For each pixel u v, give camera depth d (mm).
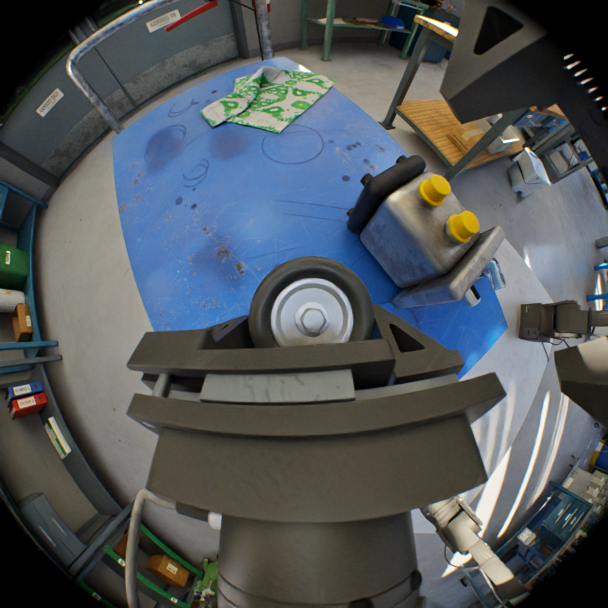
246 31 841
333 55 1219
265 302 91
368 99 1156
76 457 656
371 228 204
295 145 274
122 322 970
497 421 365
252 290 256
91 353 941
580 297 1146
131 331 970
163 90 1121
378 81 1192
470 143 807
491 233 145
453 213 156
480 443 360
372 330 96
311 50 1220
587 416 1055
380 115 1142
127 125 1079
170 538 830
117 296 980
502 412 368
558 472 978
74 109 578
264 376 51
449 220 146
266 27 221
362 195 175
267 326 92
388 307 261
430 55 1185
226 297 254
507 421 366
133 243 254
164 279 252
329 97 288
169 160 266
